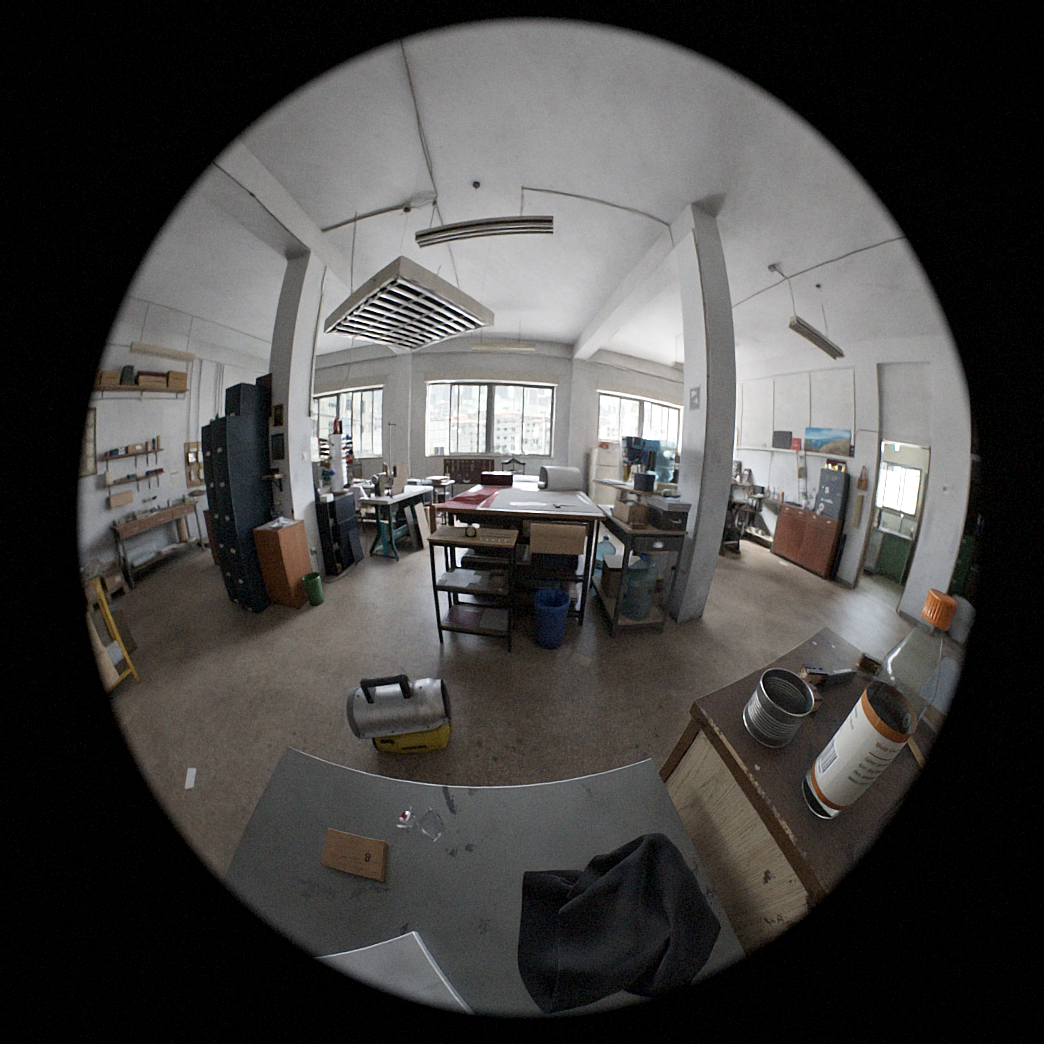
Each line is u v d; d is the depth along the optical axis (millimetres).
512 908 104
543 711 1267
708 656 1575
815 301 1420
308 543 2135
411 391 5167
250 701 788
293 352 1574
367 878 98
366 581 2473
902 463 1631
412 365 5016
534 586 2171
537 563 2183
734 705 252
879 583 1865
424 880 119
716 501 1798
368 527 4270
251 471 1484
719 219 1182
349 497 2762
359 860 110
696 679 1386
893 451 1834
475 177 1200
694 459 1855
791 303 1740
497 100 487
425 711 886
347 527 2698
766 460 4024
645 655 1683
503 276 2840
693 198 1082
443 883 121
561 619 1724
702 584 1969
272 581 1637
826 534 2405
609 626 2048
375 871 106
